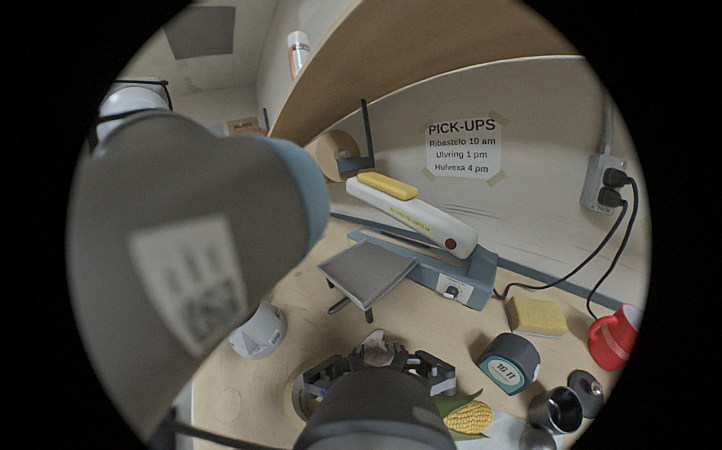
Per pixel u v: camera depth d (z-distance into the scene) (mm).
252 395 139
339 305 306
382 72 216
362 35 110
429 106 280
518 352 95
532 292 207
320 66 175
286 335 246
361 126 474
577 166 99
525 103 126
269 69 762
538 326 128
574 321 109
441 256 294
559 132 103
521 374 79
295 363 196
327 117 459
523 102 128
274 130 447
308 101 308
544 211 187
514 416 65
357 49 141
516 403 77
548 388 65
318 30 305
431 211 261
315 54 141
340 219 843
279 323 242
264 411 121
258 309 214
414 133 353
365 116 374
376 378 61
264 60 755
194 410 86
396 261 306
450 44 108
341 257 352
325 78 219
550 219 180
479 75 156
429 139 330
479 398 105
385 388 52
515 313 169
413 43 122
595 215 93
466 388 123
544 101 95
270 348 207
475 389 117
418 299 286
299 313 295
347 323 263
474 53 112
